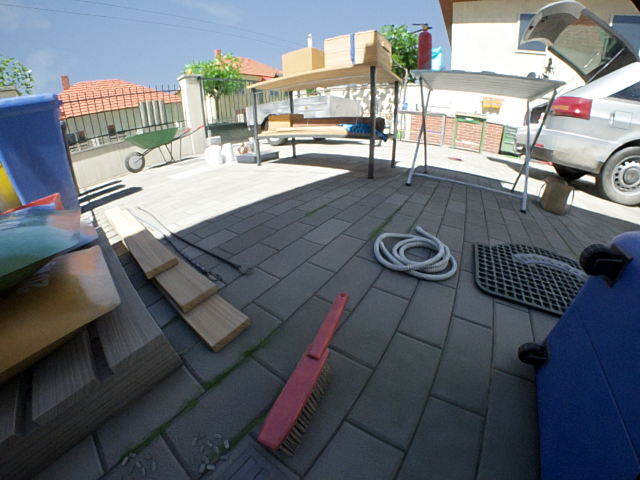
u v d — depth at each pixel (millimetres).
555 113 1452
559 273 489
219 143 4209
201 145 4180
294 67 1431
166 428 238
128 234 689
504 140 4283
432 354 350
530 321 370
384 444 230
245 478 193
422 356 350
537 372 244
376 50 1110
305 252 675
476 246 647
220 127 4315
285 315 458
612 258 151
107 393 225
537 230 762
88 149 2486
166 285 474
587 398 133
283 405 241
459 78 942
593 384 133
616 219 894
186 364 343
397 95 1525
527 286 454
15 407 141
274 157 2341
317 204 1037
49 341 184
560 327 231
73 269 289
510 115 4247
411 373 324
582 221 856
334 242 722
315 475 201
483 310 423
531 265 531
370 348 378
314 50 1308
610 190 1268
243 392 306
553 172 2770
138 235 676
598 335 152
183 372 328
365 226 819
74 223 278
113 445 198
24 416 146
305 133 1627
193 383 312
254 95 1734
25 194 859
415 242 678
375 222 848
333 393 306
